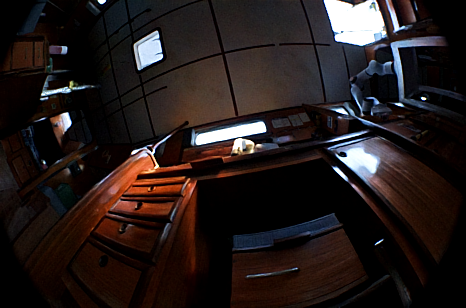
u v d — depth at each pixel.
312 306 0.128
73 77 1.128
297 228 0.288
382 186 0.210
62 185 0.524
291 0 0.903
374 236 0.153
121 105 1.584
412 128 0.305
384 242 0.114
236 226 0.701
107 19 0.887
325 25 0.991
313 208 0.571
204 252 0.418
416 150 0.191
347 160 0.375
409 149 0.233
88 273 0.118
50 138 1.500
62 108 1.008
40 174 0.558
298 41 1.167
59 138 1.514
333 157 0.421
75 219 0.231
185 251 0.309
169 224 0.320
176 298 0.176
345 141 0.513
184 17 1.094
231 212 0.641
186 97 1.515
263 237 0.296
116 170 0.515
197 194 0.512
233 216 0.656
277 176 0.528
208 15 1.091
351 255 0.155
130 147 1.725
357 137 0.498
